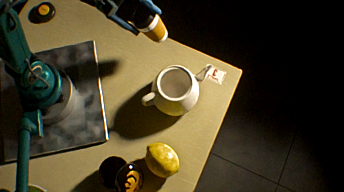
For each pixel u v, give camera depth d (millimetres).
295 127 1832
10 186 1030
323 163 1776
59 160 1051
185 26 2011
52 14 1181
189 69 1128
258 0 2053
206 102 1096
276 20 1850
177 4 2053
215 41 1981
